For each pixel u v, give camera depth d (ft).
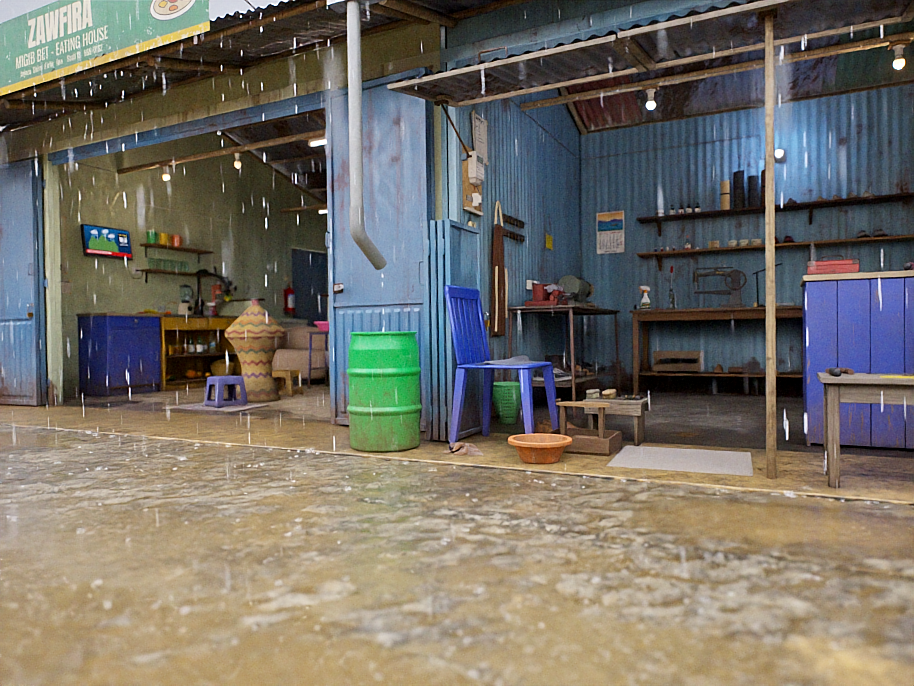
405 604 4.864
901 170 17.838
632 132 21.089
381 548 6.135
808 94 19.169
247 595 5.060
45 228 19.208
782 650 4.059
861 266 18.310
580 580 5.256
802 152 18.922
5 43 15.134
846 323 10.584
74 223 22.543
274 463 10.216
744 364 19.701
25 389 19.163
